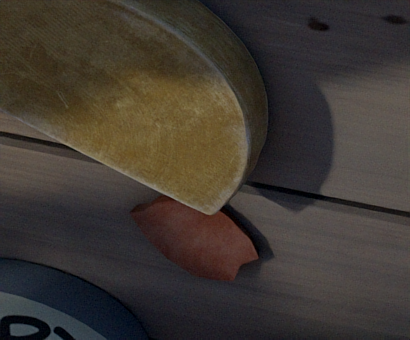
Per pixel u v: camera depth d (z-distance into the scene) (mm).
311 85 333
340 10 311
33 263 432
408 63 317
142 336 438
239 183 335
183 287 418
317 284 395
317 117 341
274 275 398
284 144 352
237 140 323
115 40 307
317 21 316
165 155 333
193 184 339
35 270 427
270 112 345
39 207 408
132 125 328
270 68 333
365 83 326
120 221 401
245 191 373
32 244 425
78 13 304
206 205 344
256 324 421
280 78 334
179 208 376
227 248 384
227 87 310
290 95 338
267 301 410
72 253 422
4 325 392
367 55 319
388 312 395
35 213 411
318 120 342
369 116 335
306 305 405
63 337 398
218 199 341
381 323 401
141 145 332
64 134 337
